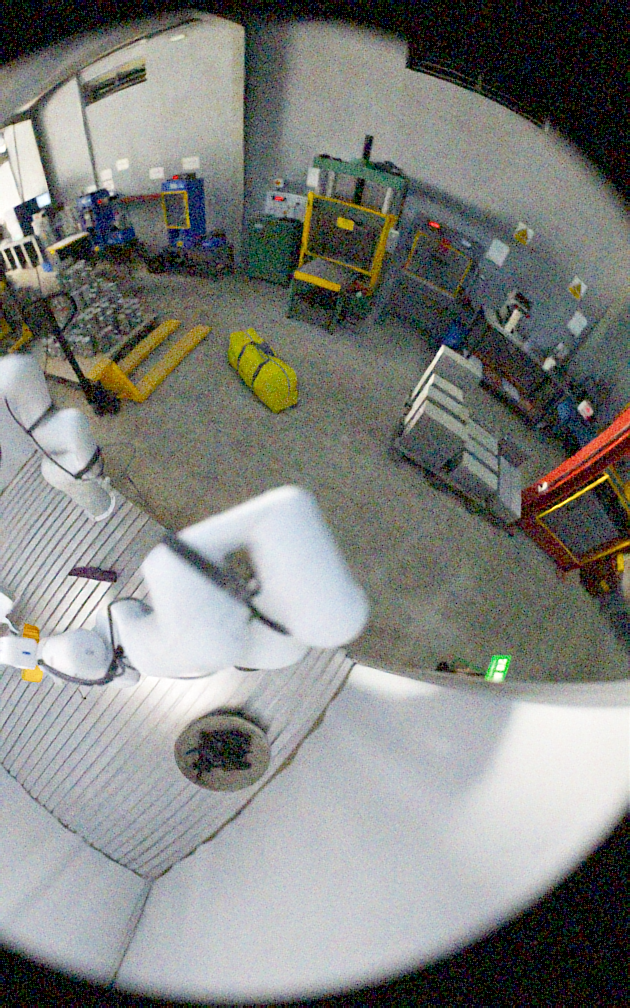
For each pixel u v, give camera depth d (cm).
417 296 255.6
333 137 115.5
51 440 56.1
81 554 85.7
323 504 190.2
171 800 56.0
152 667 27.8
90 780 55.7
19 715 62.3
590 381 139.7
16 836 26.4
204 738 61.2
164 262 318.3
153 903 23.2
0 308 243.6
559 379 158.7
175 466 201.2
